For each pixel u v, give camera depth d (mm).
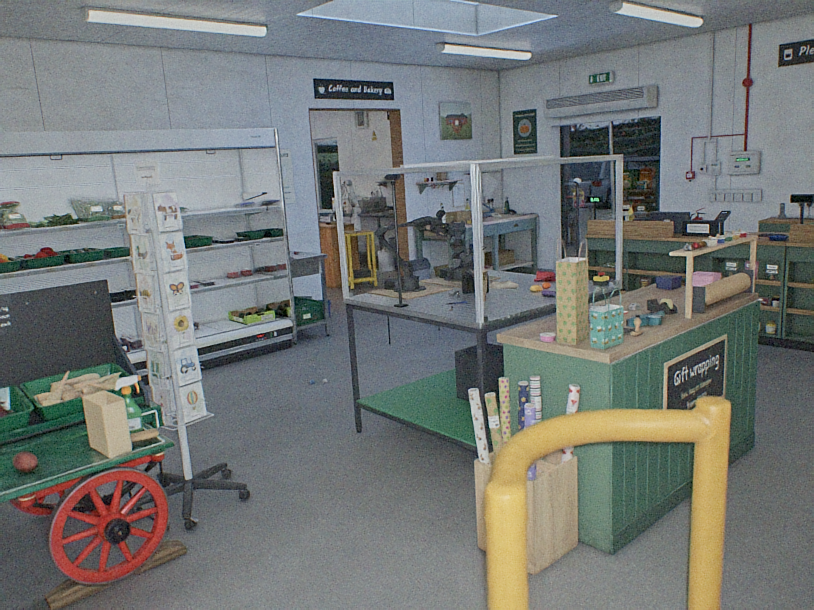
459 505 3457
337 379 5643
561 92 9133
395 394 4494
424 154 9048
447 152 9329
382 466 3959
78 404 2810
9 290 5567
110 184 6003
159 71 6599
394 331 7153
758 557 2872
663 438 1738
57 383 2944
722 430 1704
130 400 2671
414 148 8917
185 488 3560
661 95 8133
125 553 3005
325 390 5381
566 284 2911
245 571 2996
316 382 5597
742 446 3802
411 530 3249
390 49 7514
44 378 2957
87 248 5718
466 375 4251
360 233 9605
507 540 1322
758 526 3104
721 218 5928
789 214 7336
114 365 3119
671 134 8130
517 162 3460
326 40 6762
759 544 2964
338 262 9921
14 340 2907
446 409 4165
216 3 5048
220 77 7021
